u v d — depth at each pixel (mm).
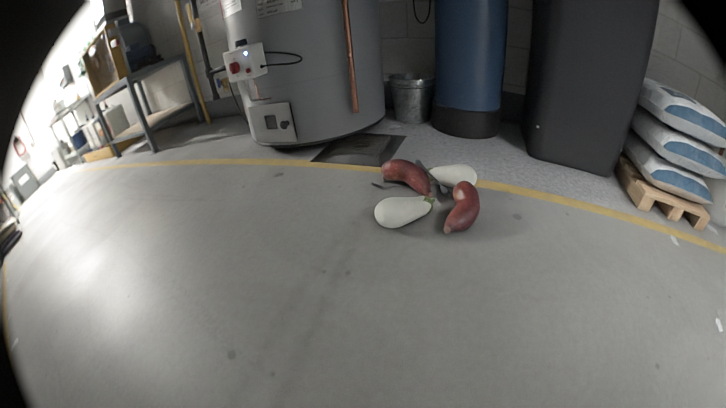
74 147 1975
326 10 668
